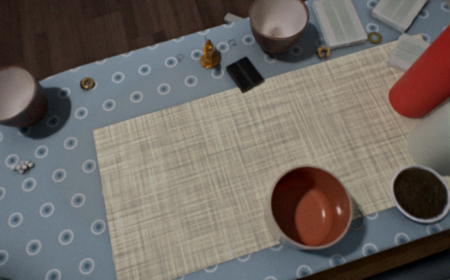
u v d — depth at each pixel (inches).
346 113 16.46
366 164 15.48
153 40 61.00
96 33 62.33
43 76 59.49
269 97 17.02
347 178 15.29
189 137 16.46
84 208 15.54
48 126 17.20
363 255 14.25
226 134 16.41
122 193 15.63
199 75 17.80
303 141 16.06
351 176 15.31
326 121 16.37
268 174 15.56
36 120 16.34
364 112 16.43
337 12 18.35
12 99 17.03
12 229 15.37
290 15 17.43
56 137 16.95
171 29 61.68
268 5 17.26
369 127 16.13
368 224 14.57
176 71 17.98
